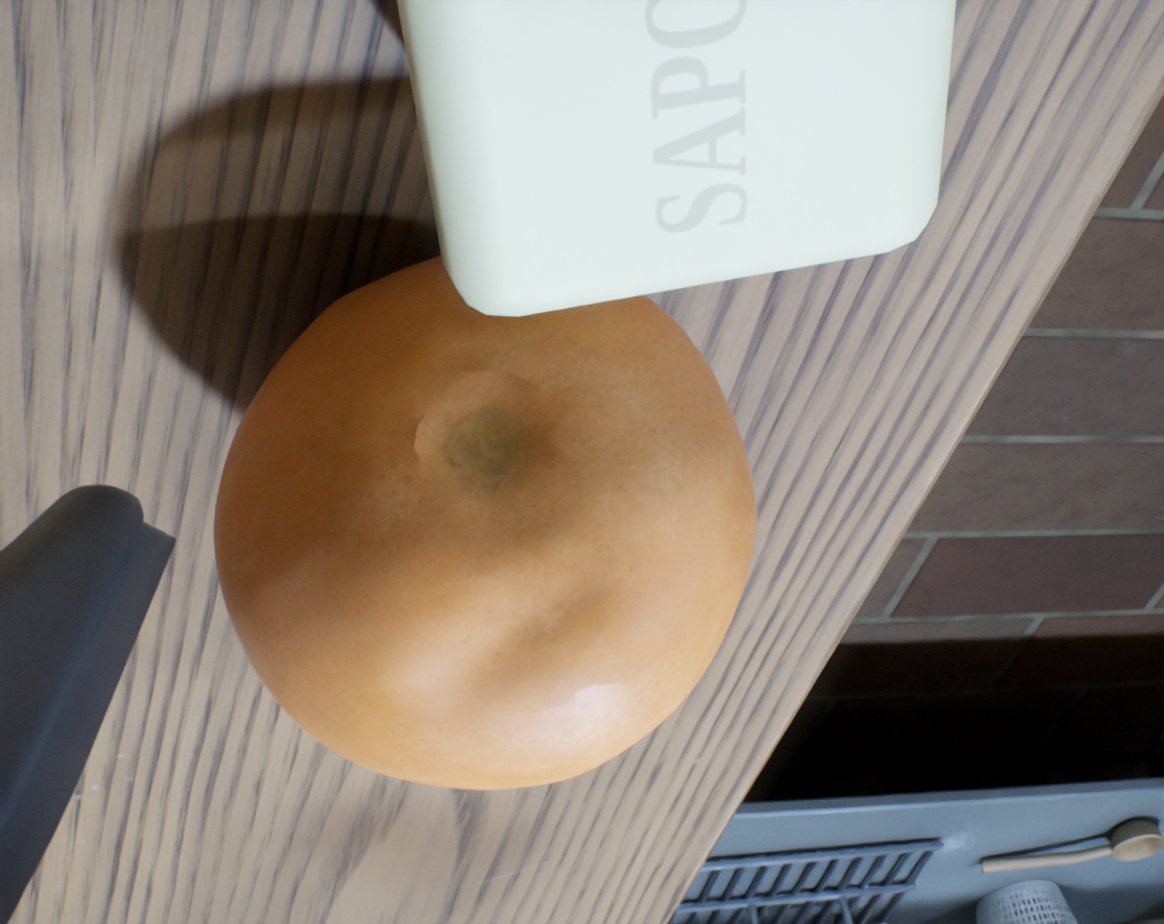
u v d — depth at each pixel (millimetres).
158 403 313
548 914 477
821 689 2274
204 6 255
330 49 264
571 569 262
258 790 410
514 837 443
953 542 2085
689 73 220
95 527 57
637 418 267
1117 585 2208
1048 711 2410
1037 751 2489
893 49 222
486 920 474
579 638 263
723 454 275
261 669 276
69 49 257
